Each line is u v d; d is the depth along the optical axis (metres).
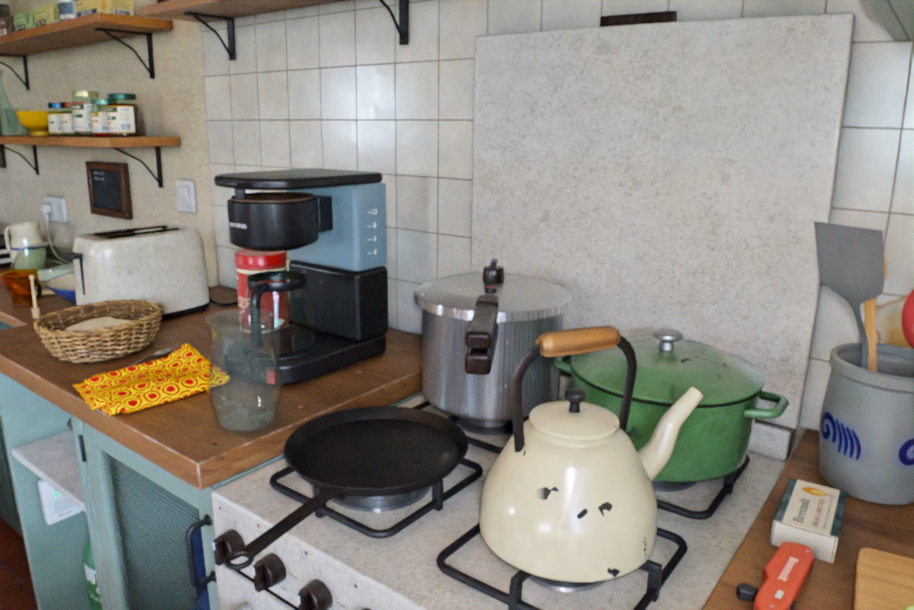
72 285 1.837
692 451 0.812
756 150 0.927
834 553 0.669
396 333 1.422
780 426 0.983
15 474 1.458
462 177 1.274
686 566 0.737
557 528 0.639
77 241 1.413
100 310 1.370
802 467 0.870
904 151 0.845
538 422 0.686
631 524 0.649
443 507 0.852
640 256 1.061
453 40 1.226
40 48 2.121
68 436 1.508
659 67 0.985
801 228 0.911
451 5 1.214
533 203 1.158
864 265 0.698
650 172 1.025
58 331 1.172
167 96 1.823
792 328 0.943
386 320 1.273
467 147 1.254
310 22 1.434
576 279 1.137
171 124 1.836
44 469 1.359
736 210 0.959
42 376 1.150
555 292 1.021
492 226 1.218
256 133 1.611
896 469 0.758
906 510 0.766
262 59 1.549
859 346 0.854
